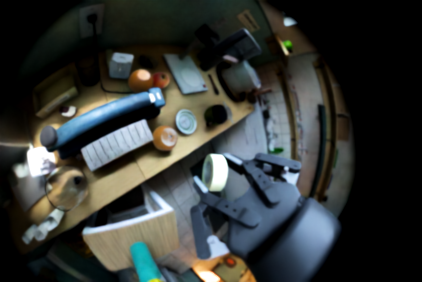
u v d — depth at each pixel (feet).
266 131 2.990
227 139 4.420
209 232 0.293
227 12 0.391
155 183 4.167
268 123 3.029
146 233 1.435
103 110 0.590
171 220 1.645
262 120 2.717
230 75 1.556
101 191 0.915
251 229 0.190
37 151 0.391
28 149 0.408
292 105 2.085
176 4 0.331
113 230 1.185
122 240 1.243
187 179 4.922
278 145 3.703
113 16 0.298
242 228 0.209
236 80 1.530
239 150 4.143
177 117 1.228
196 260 6.099
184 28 0.792
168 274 3.990
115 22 0.390
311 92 1.209
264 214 0.195
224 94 1.787
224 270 7.173
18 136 0.248
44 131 0.318
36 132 0.487
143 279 0.724
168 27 0.727
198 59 1.433
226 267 7.422
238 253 0.167
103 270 2.392
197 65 1.423
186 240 5.267
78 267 1.474
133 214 3.764
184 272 5.629
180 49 1.237
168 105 1.219
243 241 0.181
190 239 5.421
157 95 0.810
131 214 3.725
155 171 1.196
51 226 0.459
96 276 1.788
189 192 5.038
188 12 0.473
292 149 3.058
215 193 6.047
